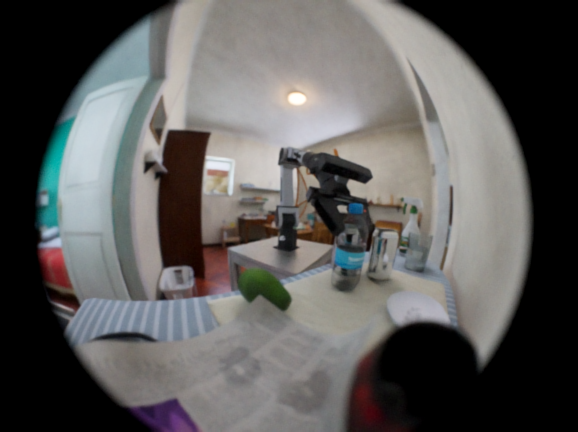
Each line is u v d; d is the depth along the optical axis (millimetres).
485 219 74
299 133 3201
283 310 171
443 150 704
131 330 69
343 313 174
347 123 2423
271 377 77
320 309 189
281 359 100
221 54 776
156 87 457
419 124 1496
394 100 1276
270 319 161
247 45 711
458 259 199
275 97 1838
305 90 1617
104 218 425
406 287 211
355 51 660
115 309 79
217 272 1962
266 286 175
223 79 1265
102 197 399
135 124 471
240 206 3530
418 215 1789
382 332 119
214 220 3182
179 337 100
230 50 744
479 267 75
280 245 603
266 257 501
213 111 2071
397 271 291
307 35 570
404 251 402
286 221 588
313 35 559
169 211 1383
